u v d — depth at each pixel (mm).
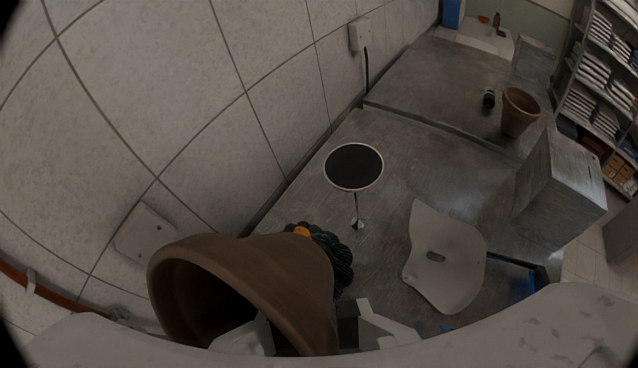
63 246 148
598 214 180
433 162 454
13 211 69
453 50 751
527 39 520
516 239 323
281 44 379
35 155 99
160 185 285
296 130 526
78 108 142
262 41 341
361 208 419
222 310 138
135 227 236
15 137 65
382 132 523
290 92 457
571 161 229
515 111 392
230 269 72
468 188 405
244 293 69
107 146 194
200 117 308
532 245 307
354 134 531
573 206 217
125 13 142
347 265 304
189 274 118
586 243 995
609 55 654
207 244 83
